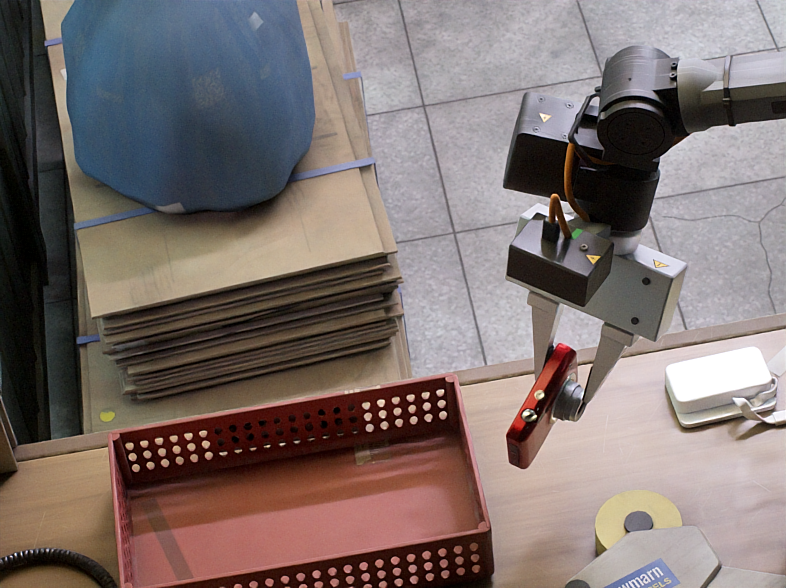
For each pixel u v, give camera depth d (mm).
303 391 2811
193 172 2677
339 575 1750
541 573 1787
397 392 1855
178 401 2817
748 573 1735
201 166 2674
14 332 2936
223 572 1811
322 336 2804
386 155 3486
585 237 1610
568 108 1652
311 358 2827
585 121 1654
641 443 1872
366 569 1750
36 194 3386
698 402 1879
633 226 1667
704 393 1879
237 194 2729
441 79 3600
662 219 3337
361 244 2734
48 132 3595
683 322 3190
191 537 1839
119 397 2830
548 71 3592
